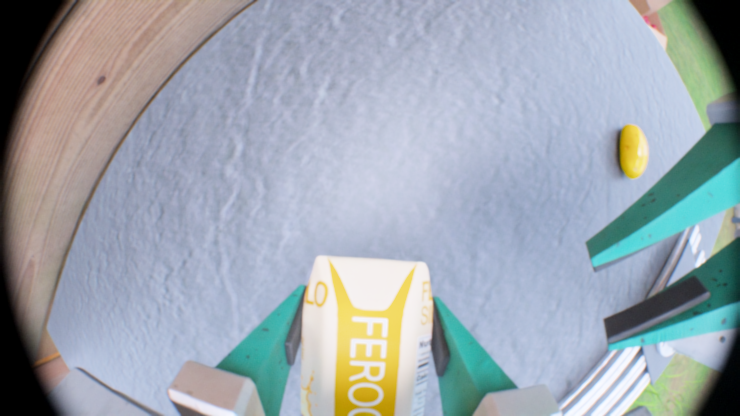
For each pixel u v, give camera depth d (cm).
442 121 26.1
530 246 26.4
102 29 14.4
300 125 25.9
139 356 26.1
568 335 26.8
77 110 18.4
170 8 20.1
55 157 18.7
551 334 26.7
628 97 26.3
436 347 8.2
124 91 23.9
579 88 26.2
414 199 26.2
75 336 25.8
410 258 26.3
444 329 8.4
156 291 26.0
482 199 26.3
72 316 25.7
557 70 26.1
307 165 26.0
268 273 26.1
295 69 25.8
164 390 26.2
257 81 25.7
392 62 25.9
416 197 26.2
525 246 26.4
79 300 25.7
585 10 26.0
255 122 25.8
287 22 25.6
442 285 26.4
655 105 26.5
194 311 26.1
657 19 87.2
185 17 23.2
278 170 26.0
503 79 26.1
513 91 26.1
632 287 26.9
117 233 25.7
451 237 26.3
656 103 26.5
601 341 26.9
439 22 25.9
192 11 23.2
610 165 26.5
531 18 26.0
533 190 26.3
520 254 26.4
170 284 26.0
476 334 26.5
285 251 26.1
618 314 5.2
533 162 26.3
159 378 26.2
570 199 26.4
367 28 25.8
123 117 26.9
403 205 26.2
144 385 26.2
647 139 26.5
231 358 5.3
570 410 24.1
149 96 28.8
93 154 25.5
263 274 26.1
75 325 25.8
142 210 25.8
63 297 25.6
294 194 26.0
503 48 26.0
